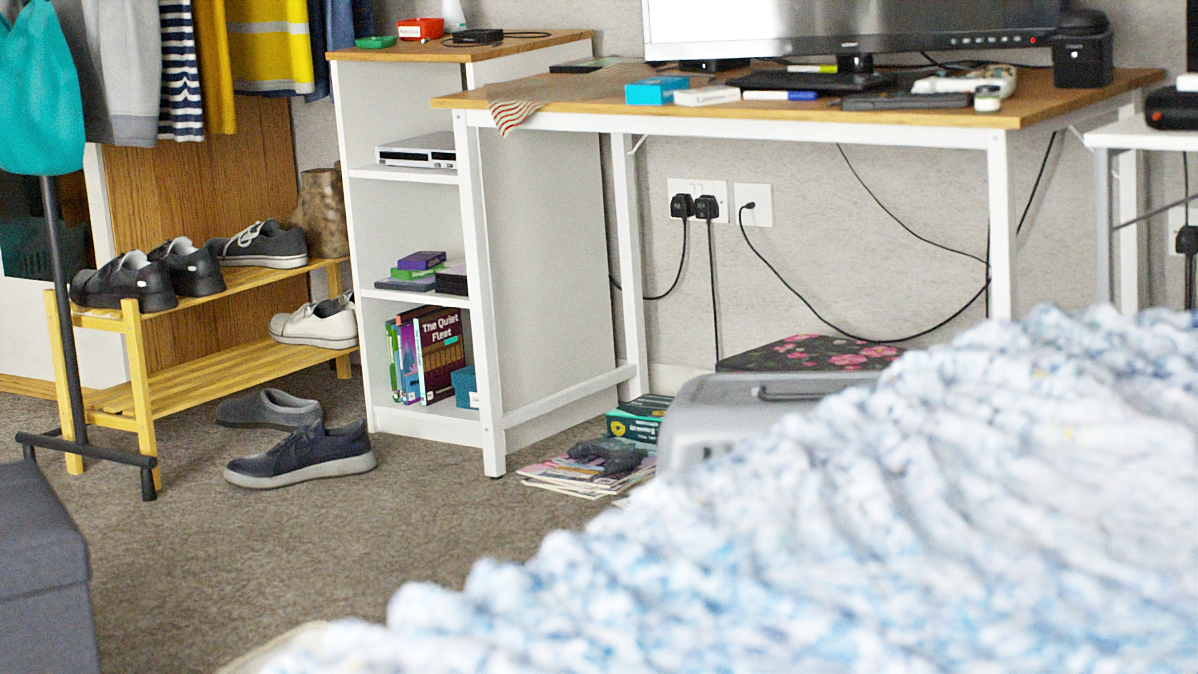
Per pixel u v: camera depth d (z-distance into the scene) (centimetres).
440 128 457.4
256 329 499.0
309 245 457.2
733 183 429.6
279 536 388.7
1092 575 169.2
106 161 460.1
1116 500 190.3
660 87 364.2
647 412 429.9
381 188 444.8
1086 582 168.5
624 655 163.4
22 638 275.5
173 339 479.4
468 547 375.3
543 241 430.7
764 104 356.5
